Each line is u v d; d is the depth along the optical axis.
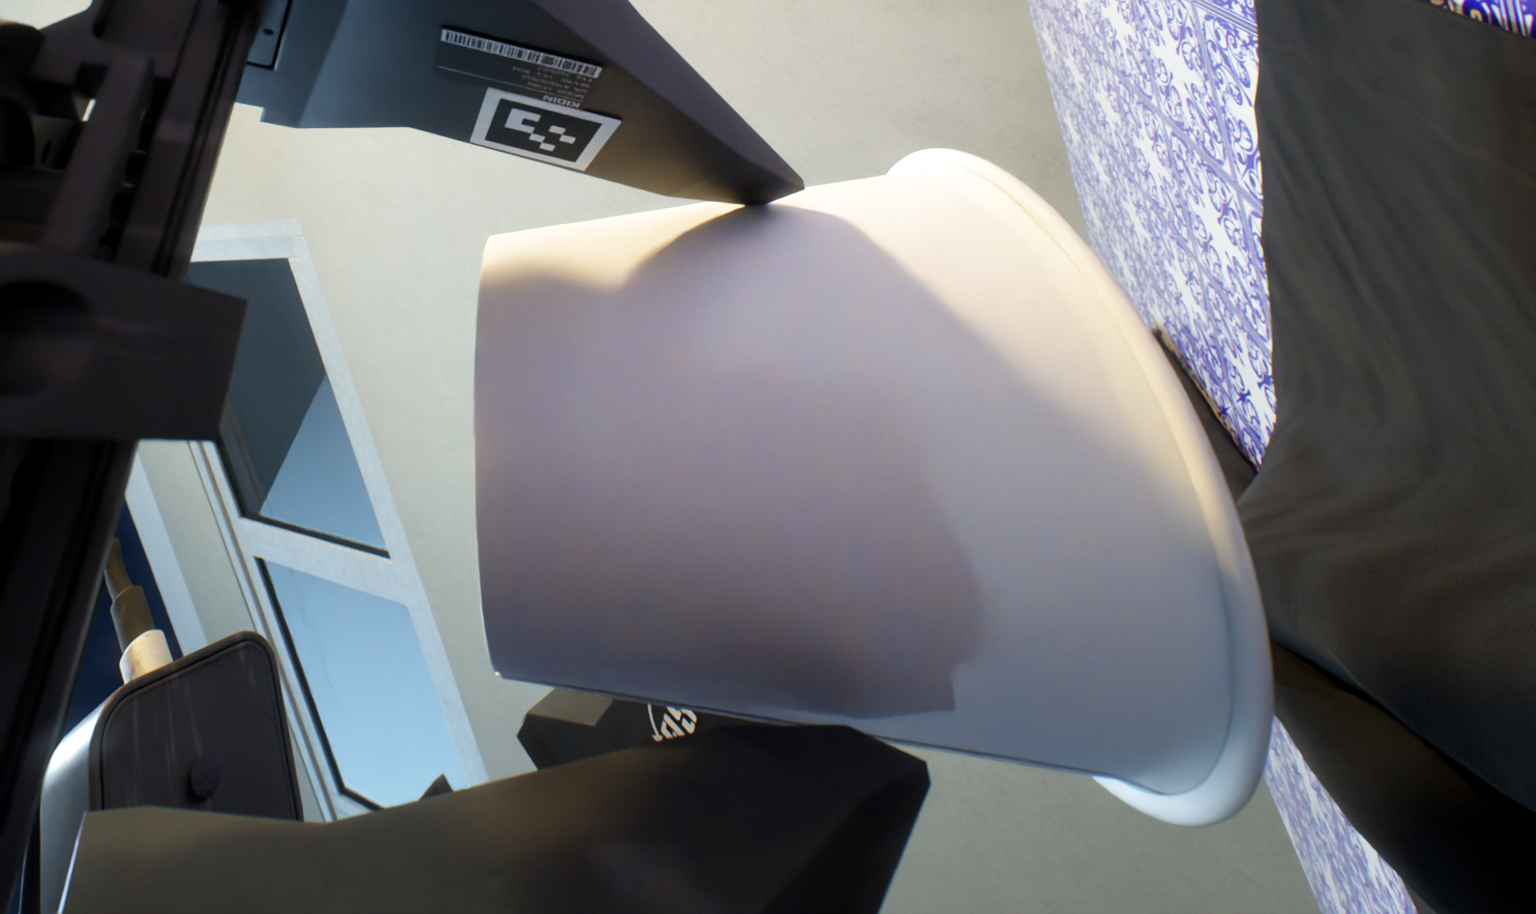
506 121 0.091
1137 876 0.665
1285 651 0.124
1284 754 0.342
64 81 0.066
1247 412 0.258
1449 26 0.105
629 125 0.086
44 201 0.065
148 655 0.176
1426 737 0.098
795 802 0.058
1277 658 0.124
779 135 0.683
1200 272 0.268
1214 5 0.192
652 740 0.137
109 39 0.075
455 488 1.035
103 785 0.141
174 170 0.066
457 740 1.188
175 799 0.147
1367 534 0.120
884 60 0.622
